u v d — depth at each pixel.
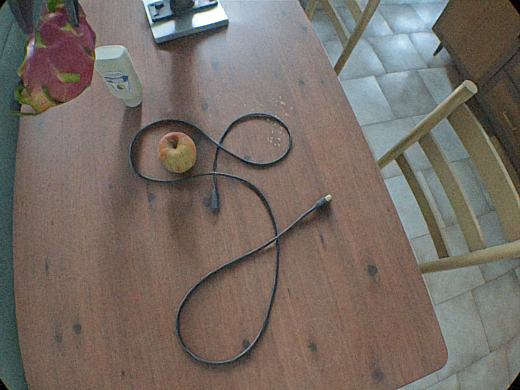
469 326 1.166
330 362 0.455
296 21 0.723
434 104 1.581
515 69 1.137
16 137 0.659
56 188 0.540
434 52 1.706
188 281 0.492
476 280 1.239
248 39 0.692
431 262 0.702
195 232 0.522
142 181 0.552
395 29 1.790
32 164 0.556
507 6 1.027
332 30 1.748
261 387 0.438
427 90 1.615
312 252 0.518
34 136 0.579
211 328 0.467
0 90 0.615
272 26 0.712
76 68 0.255
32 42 0.233
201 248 0.513
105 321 0.462
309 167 0.577
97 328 0.457
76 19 0.236
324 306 0.486
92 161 0.563
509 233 0.493
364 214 0.547
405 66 1.673
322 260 0.514
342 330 0.473
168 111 0.610
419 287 0.502
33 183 0.542
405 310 0.487
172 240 0.515
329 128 0.610
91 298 0.474
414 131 0.668
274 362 0.453
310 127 0.609
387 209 0.552
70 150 0.570
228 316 0.475
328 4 0.950
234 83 0.642
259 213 0.539
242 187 0.556
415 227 1.320
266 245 0.512
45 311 0.460
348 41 0.850
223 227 0.527
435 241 0.696
